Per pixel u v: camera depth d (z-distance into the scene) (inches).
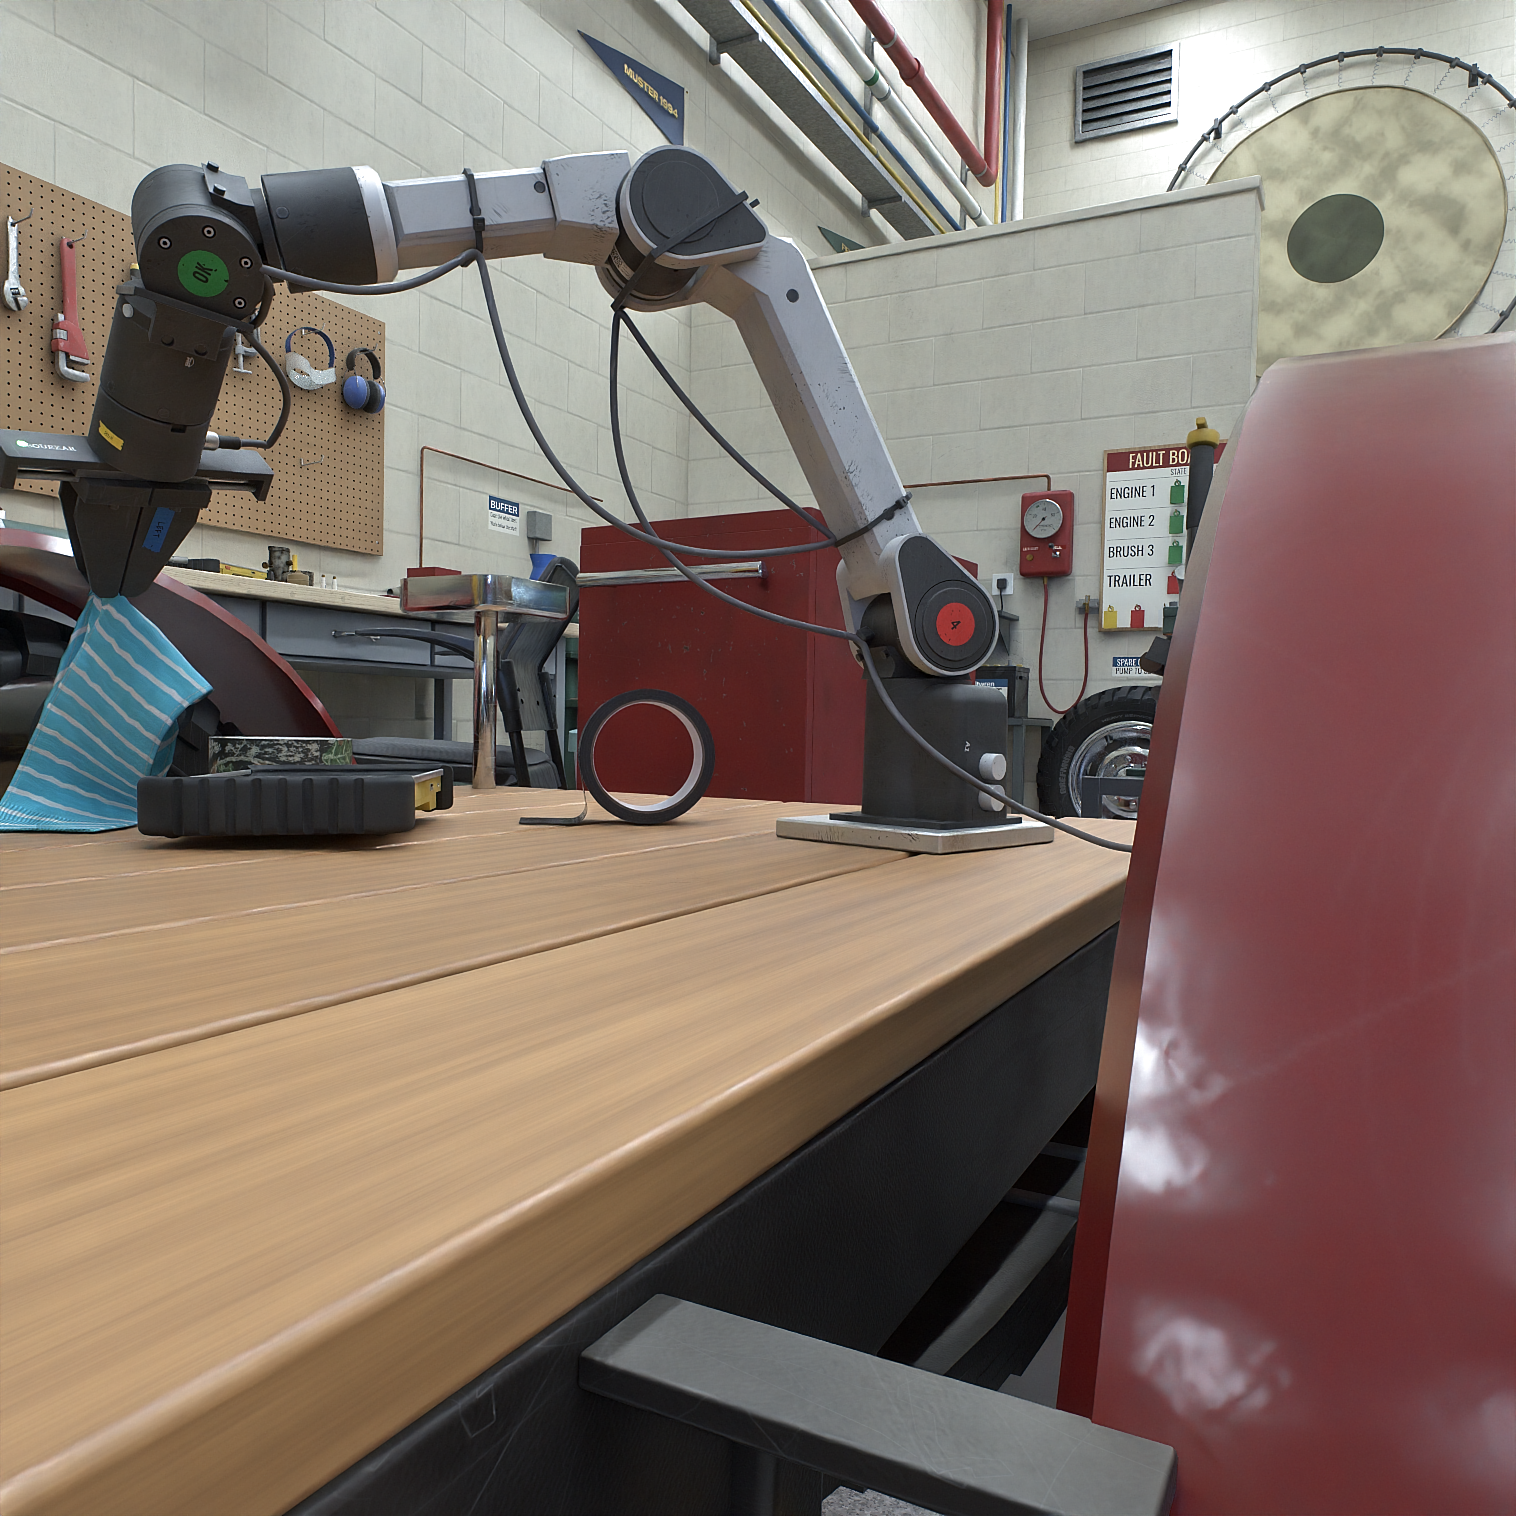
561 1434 7.24
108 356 24.61
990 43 346.46
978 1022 14.94
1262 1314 6.57
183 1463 4.90
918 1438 6.54
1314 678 8.69
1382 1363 6.25
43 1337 5.35
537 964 13.72
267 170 131.98
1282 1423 6.34
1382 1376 6.23
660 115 201.29
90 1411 4.79
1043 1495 6.07
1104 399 178.37
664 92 202.11
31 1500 4.36
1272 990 7.41
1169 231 173.51
